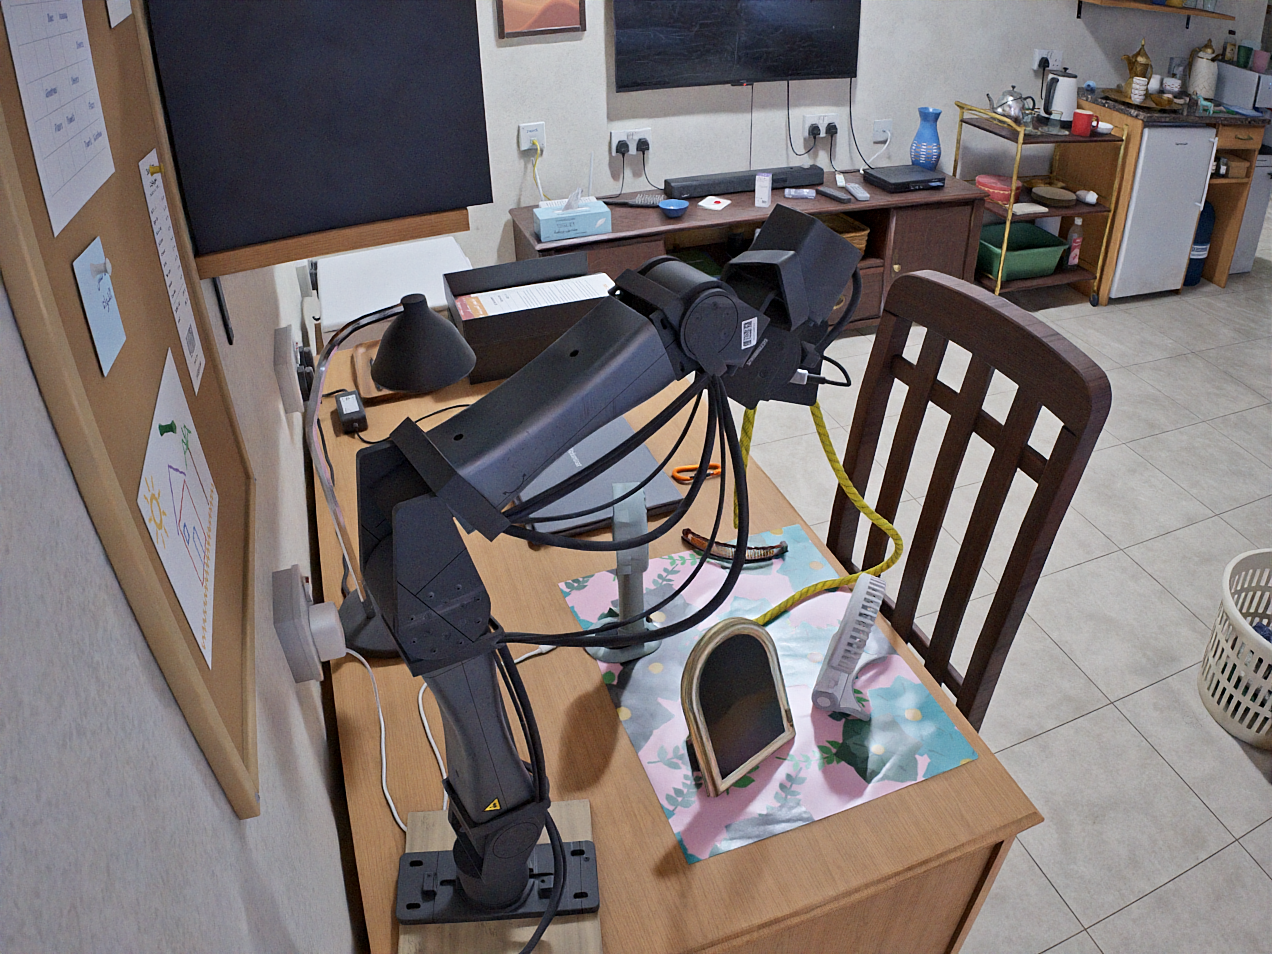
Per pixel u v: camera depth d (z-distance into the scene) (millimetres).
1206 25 3695
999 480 1157
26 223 312
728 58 3047
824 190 3187
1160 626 2111
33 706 278
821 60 3163
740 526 592
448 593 555
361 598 1072
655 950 761
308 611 903
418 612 548
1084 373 1012
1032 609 2185
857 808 882
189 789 440
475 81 777
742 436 837
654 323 556
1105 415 1013
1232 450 2774
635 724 981
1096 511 2513
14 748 254
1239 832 1599
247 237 779
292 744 782
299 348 1410
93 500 378
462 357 969
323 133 754
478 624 581
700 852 845
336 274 2011
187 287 673
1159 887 1521
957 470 1237
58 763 286
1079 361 1031
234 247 779
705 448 686
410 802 895
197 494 581
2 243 305
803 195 3161
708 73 3055
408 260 2063
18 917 221
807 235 600
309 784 813
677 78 3029
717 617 1119
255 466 942
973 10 3301
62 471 359
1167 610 2157
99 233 437
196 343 672
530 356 1639
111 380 426
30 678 281
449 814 774
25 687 275
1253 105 3579
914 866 825
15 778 248
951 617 1281
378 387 1612
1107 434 2862
